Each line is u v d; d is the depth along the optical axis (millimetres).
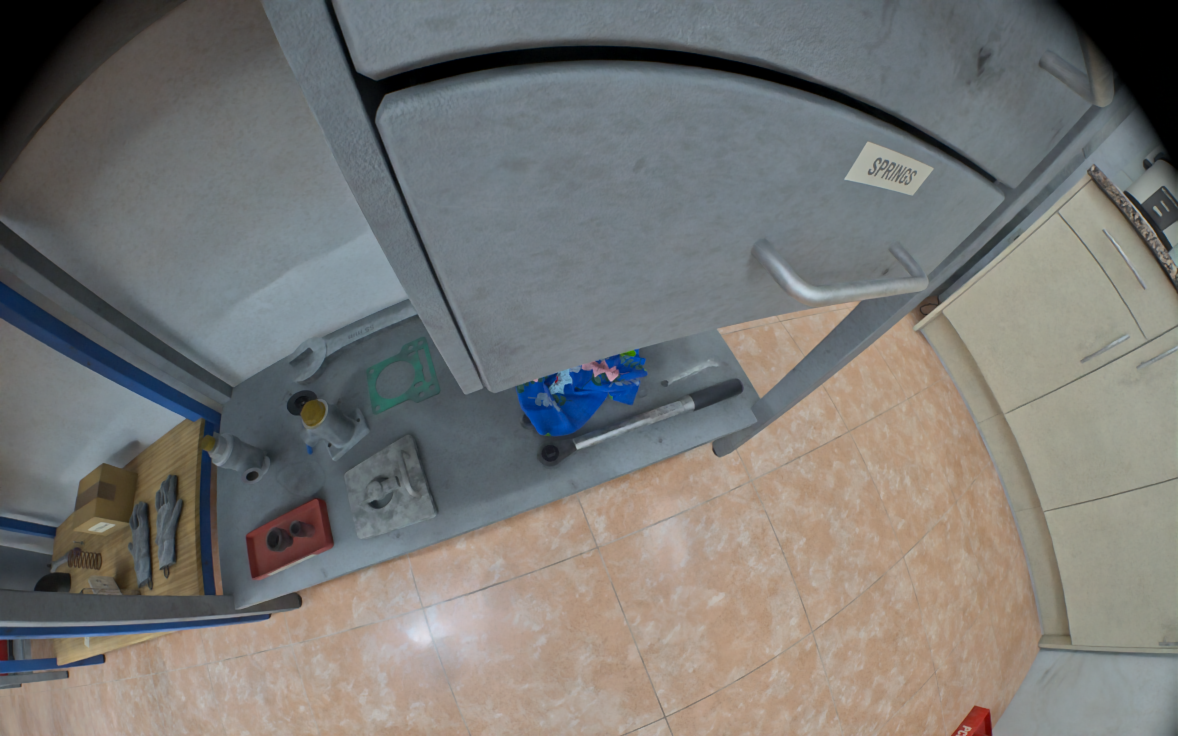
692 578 641
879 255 134
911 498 695
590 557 652
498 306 103
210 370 500
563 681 577
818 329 857
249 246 352
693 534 668
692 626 611
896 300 224
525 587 632
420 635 595
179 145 157
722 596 629
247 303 438
